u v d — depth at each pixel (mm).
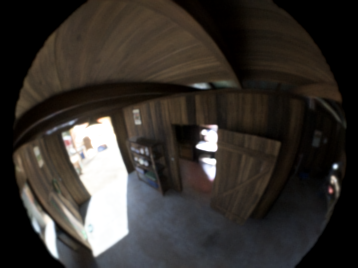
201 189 2976
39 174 595
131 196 2862
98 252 956
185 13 83
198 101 1639
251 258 818
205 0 86
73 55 158
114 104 1597
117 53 323
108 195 2823
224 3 82
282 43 152
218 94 1404
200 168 3995
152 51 403
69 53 129
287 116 883
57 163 1620
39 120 245
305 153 1853
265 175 1097
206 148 3814
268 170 1037
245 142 1248
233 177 1558
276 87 1721
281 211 1467
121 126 3506
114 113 3146
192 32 145
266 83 1817
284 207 1514
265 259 617
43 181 673
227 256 1066
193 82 1445
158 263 1083
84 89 550
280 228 1083
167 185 3142
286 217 1230
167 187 3057
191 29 134
